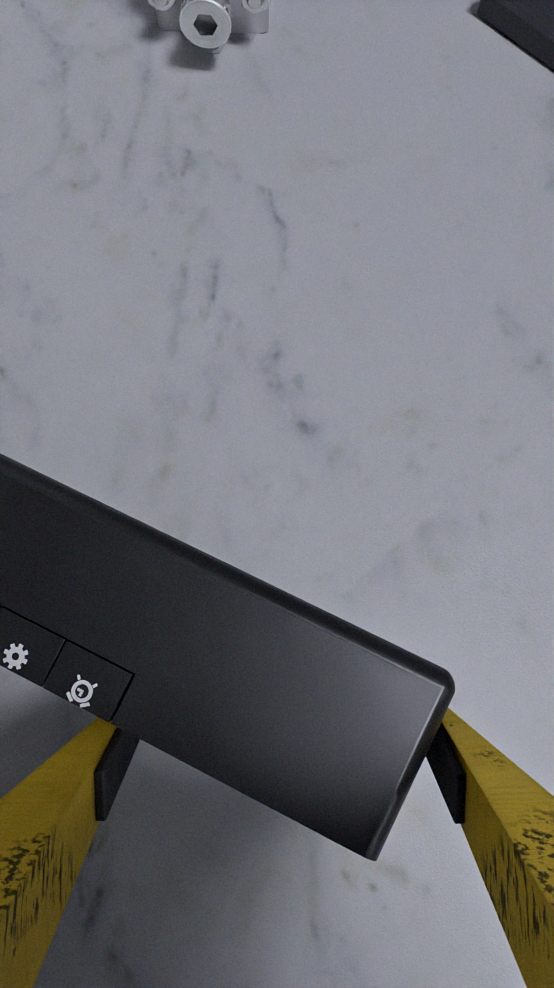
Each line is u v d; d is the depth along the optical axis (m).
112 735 0.139
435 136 0.255
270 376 0.230
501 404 0.227
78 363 0.232
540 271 0.240
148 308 0.237
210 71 0.264
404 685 0.129
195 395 0.228
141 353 0.233
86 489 0.220
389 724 0.128
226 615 0.133
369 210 0.247
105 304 0.238
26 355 0.233
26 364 0.232
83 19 0.271
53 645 0.134
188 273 0.241
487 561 0.213
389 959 0.185
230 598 0.133
